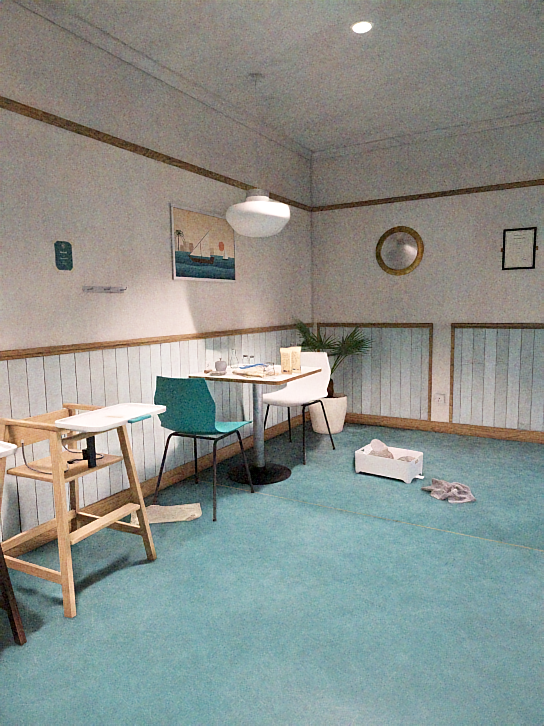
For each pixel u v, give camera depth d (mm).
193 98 3440
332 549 2475
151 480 3235
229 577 2236
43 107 2479
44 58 2471
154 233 3177
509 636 1812
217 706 1518
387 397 4869
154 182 3157
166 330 3313
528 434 4271
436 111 3922
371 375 4925
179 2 2456
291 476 3532
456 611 1963
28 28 2393
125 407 2261
